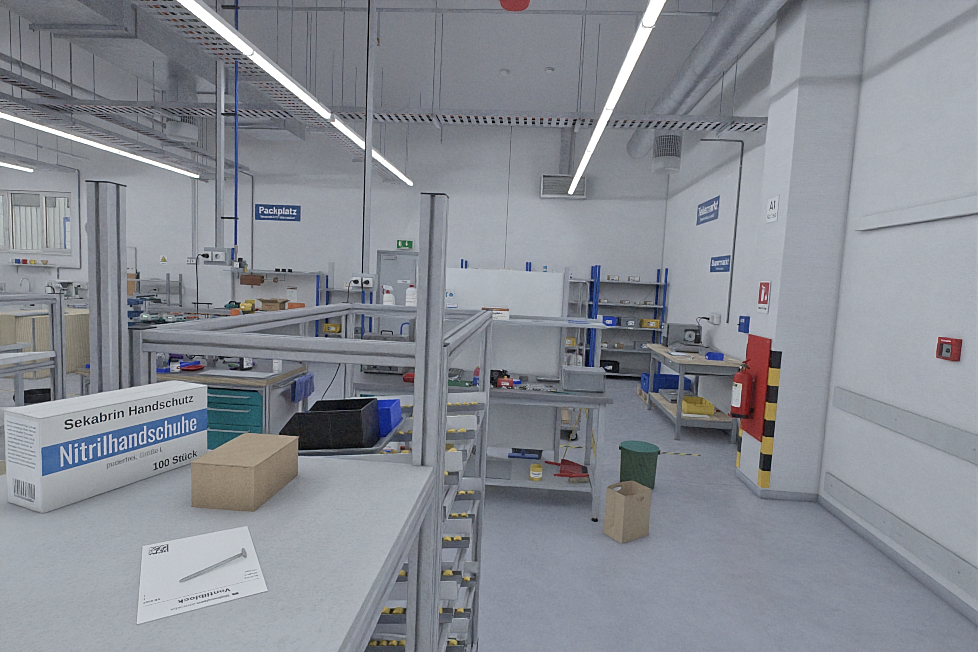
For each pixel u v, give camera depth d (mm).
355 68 7269
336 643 441
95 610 469
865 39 3919
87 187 864
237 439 768
